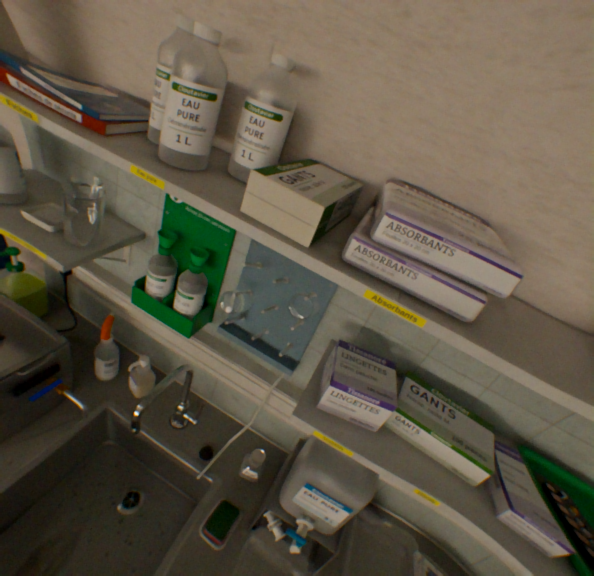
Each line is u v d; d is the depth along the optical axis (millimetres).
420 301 458
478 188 567
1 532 874
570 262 555
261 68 625
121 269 1012
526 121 503
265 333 872
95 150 530
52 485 924
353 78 573
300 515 719
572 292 572
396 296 446
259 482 943
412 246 422
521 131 509
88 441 965
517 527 556
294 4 559
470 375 708
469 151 550
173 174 525
